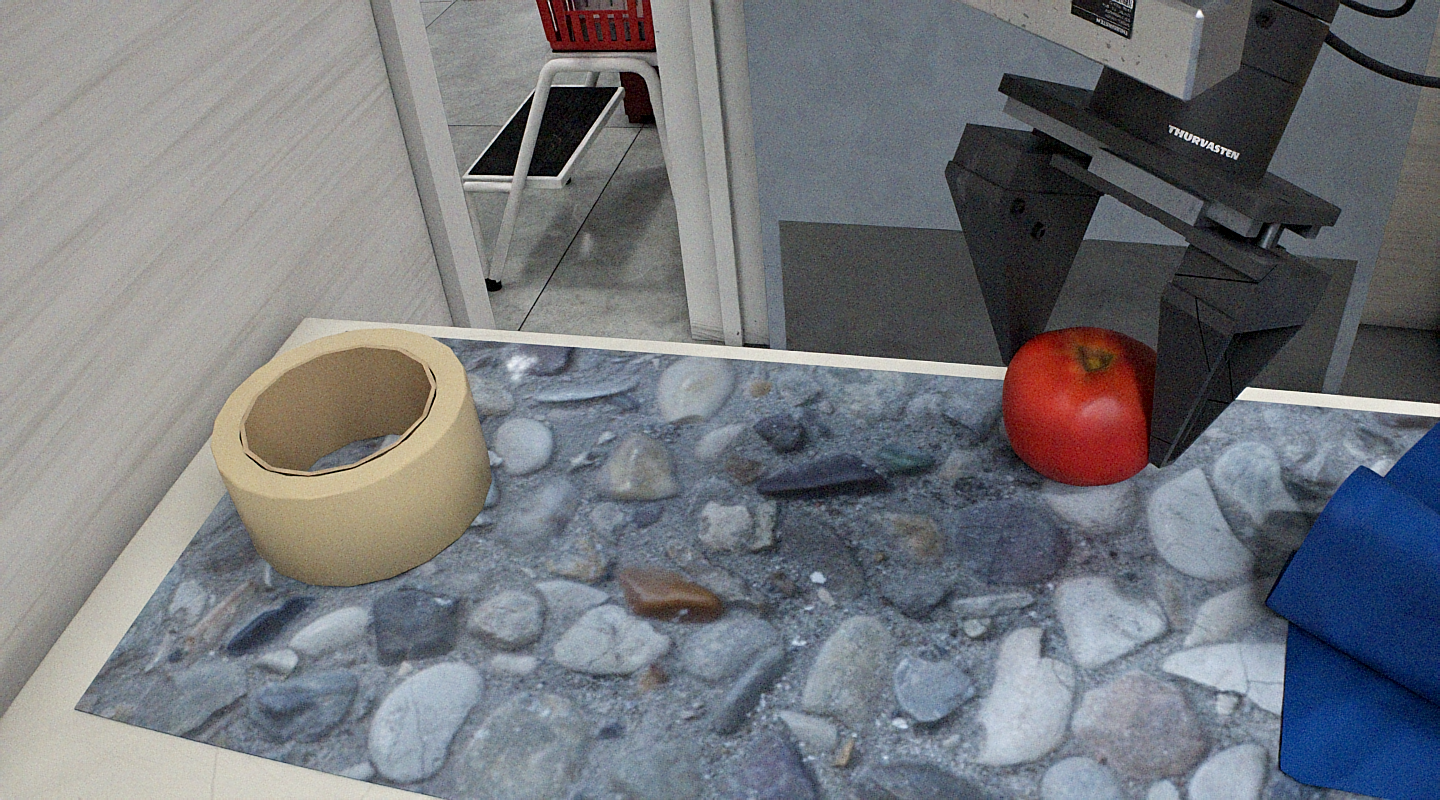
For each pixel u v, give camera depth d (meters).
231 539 0.467
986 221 0.395
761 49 1.488
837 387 0.503
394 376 0.484
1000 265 0.407
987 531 0.430
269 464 0.467
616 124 2.529
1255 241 0.344
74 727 0.398
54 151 0.419
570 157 1.959
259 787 0.373
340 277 0.634
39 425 0.426
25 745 0.392
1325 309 1.511
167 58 0.476
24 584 0.423
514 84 2.760
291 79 0.568
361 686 0.402
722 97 1.599
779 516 0.448
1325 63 1.300
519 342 0.553
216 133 0.516
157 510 0.486
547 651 0.408
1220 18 0.255
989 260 0.411
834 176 1.583
